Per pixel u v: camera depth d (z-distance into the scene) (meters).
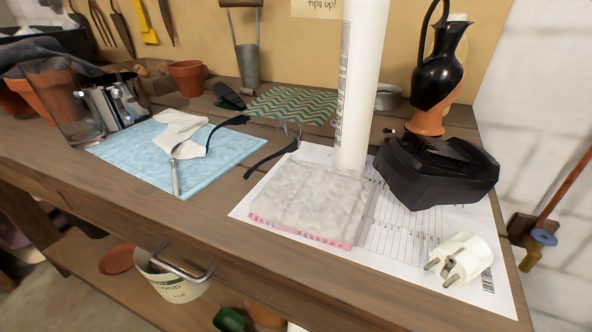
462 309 0.216
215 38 0.788
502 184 0.672
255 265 0.259
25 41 0.522
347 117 0.330
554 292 0.772
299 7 0.638
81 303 1.084
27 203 0.994
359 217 0.278
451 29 0.383
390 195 0.339
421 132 0.471
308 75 0.722
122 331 0.990
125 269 0.971
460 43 0.463
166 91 0.705
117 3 0.880
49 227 1.077
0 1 1.176
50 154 0.446
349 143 0.349
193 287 0.851
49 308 1.069
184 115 0.563
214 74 0.863
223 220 0.307
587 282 0.713
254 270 0.266
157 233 0.327
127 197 0.346
